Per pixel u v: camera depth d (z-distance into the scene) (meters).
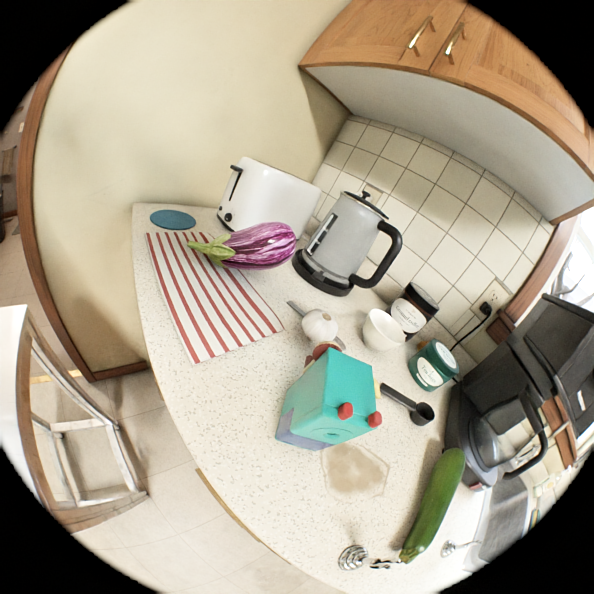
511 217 0.302
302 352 0.280
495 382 0.247
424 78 0.178
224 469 0.119
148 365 0.836
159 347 0.181
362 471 0.159
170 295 0.239
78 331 0.434
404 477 0.160
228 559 0.232
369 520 0.105
